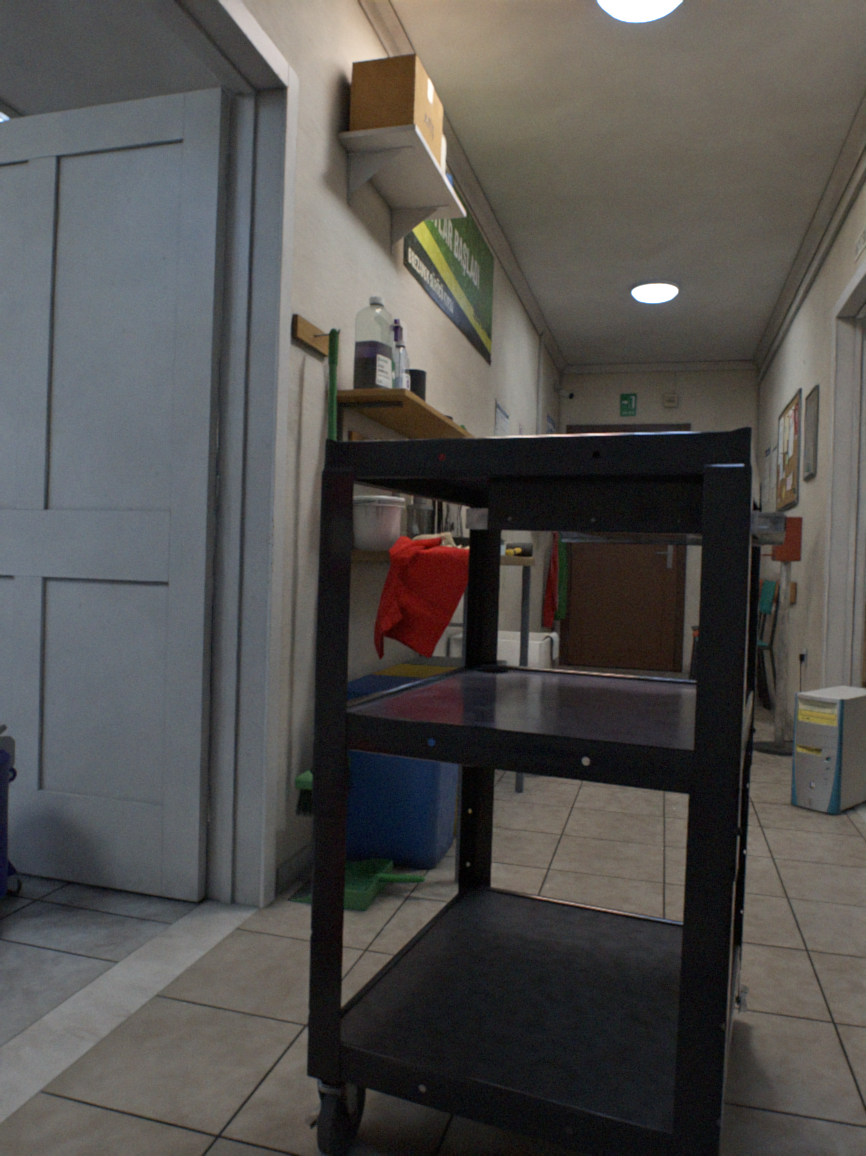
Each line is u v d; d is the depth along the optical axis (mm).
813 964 1881
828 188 3786
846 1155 1250
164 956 1830
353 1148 1244
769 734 4567
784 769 3762
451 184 2890
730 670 966
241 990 1698
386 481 1360
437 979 1384
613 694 1459
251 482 2111
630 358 7097
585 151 3560
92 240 2200
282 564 2145
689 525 1036
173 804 2124
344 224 2497
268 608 2093
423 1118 1319
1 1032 1509
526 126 3370
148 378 2155
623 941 1546
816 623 4096
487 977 1396
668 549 7241
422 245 3263
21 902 2080
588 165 3685
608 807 3092
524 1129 1067
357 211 2596
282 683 2195
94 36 2839
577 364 7374
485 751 1085
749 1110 1357
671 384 7226
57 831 2220
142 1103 1329
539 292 5451
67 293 2221
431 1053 1172
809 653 4259
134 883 2156
